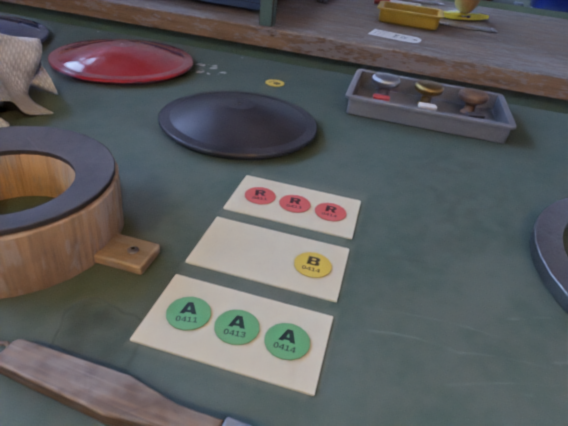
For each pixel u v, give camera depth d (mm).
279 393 250
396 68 937
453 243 383
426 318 308
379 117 593
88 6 1043
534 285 348
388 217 406
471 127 569
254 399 246
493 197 456
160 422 219
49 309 282
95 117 517
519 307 326
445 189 459
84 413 226
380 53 930
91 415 225
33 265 283
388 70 972
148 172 429
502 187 475
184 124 489
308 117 550
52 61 624
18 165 363
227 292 308
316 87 678
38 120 496
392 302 318
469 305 323
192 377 253
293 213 394
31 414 226
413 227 397
